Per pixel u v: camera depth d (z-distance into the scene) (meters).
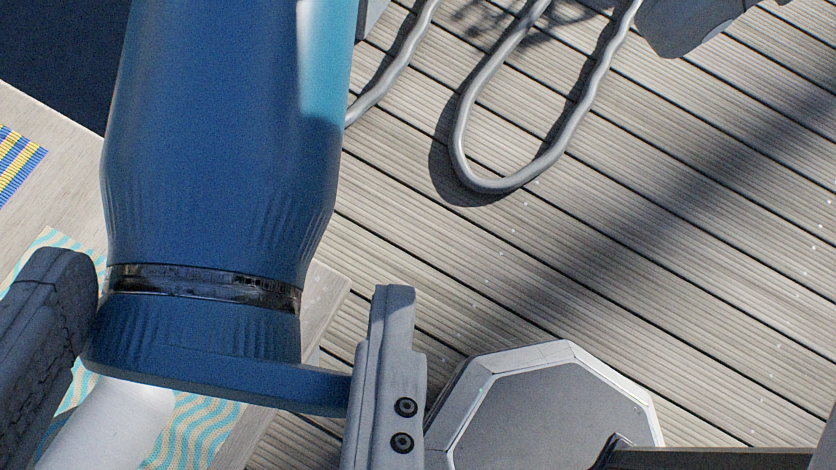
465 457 1.255
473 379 1.333
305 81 0.201
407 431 0.142
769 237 1.771
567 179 1.737
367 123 1.703
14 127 0.708
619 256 1.694
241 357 0.175
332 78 0.212
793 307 1.722
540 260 1.667
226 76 0.189
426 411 1.517
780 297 1.725
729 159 1.824
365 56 1.758
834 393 1.669
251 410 0.660
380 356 0.158
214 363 0.174
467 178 1.658
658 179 1.774
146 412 0.582
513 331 1.598
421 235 1.637
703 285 1.704
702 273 1.713
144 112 0.189
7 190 0.685
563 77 1.825
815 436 1.630
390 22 1.798
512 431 1.281
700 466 0.969
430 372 1.543
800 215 1.804
